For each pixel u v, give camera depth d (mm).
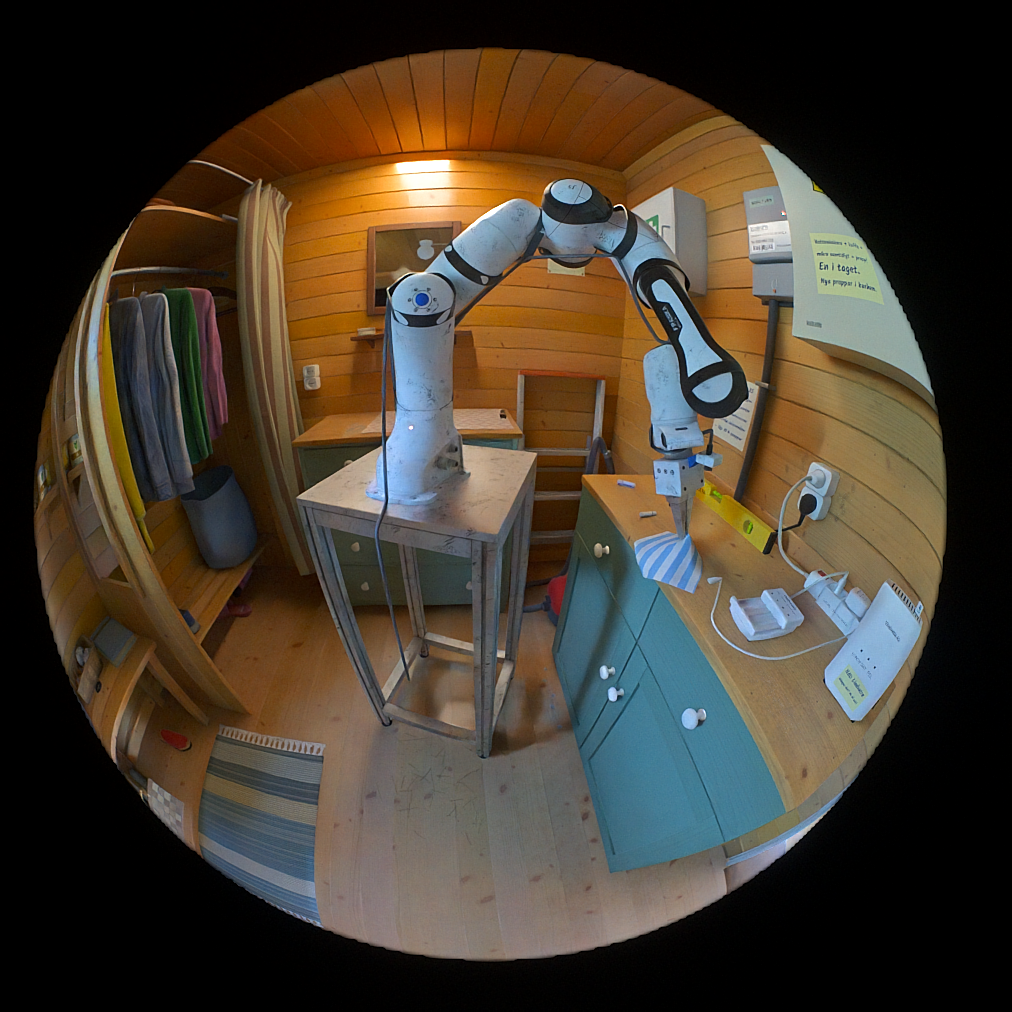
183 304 658
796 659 325
